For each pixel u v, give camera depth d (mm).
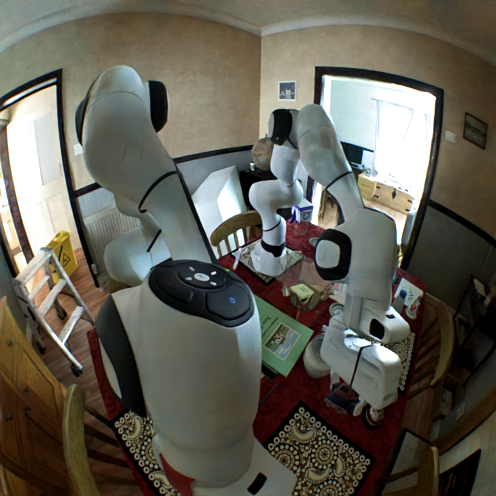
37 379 631
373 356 258
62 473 350
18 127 1196
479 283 973
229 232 1285
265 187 838
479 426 271
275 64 2348
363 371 280
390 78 1405
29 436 290
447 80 934
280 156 719
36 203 1783
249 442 129
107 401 472
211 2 1434
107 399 478
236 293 121
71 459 225
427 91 1158
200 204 1627
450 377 910
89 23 891
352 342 326
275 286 963
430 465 219
